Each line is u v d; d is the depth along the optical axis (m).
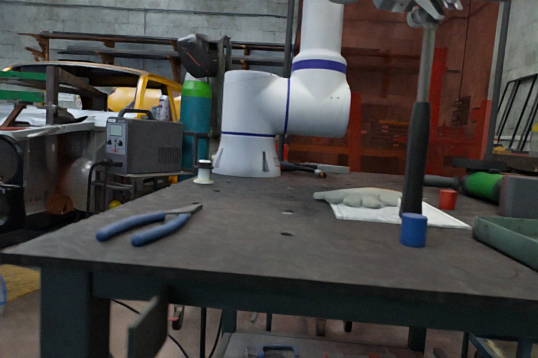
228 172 1.076
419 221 0.458
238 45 6.279
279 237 0.465
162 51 6.213
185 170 2.818
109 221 0.486
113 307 2.138
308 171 1.247
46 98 2.370
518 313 0.361
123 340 1.818
